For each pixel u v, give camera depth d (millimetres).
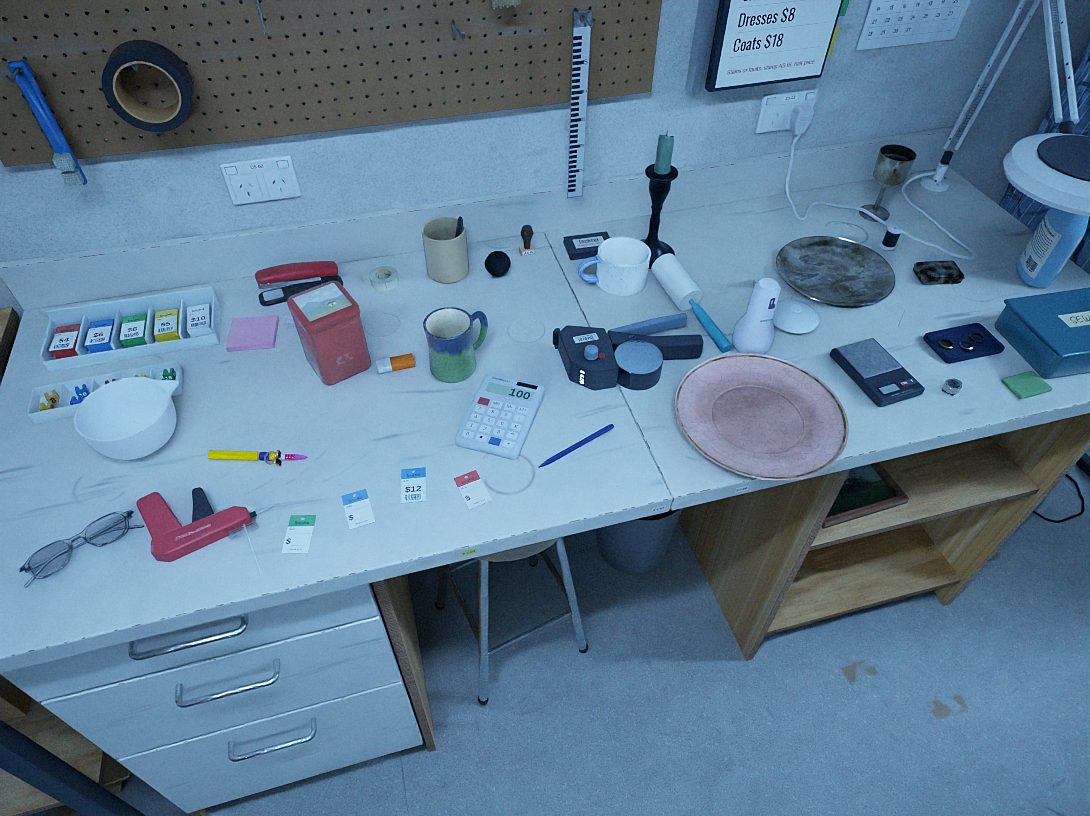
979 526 1716
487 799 1575
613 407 1137
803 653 1801
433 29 1134
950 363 1207
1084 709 1718
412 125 1255
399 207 1359
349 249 1372
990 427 1124
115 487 1028
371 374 1184
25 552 957
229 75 1103
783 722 1688
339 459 1064
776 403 1136
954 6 1376
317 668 1175
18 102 1056
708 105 1384
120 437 1078
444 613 1866
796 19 1256
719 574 1843
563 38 1198
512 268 1380
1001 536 1658
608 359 1148
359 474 1045
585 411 1131
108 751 1179
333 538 972
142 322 1224
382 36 1121
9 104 1055
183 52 1065
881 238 1453
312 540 970
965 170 1689
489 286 1343
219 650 1055
